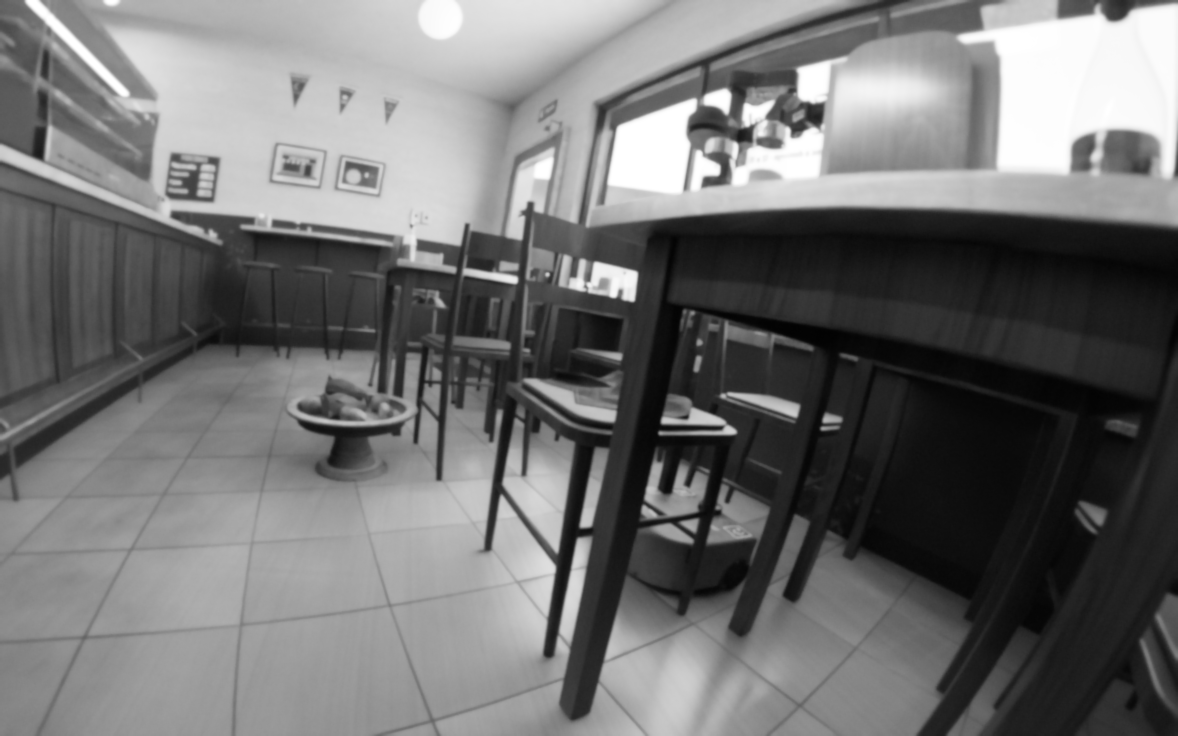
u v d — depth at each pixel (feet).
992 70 0.556
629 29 7.911
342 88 9.858
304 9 7.093
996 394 2.132
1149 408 0.445
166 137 7.544
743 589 2.847
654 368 1.545
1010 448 3.276
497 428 7.064
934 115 0.646
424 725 1.770
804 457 2.502
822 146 0.905
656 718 2.069
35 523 1.937
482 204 13.728
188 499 3.000
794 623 3.063
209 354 8.779
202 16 6.523
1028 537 1.921
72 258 2.966
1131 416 0.701
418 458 5.167
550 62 9.940
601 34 8.354
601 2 7.127
